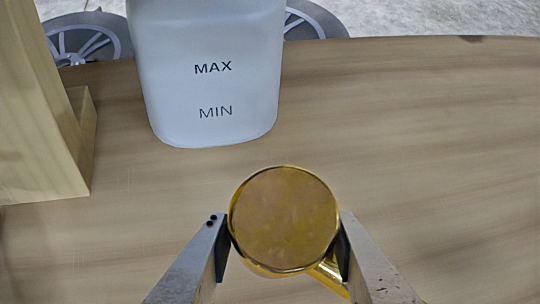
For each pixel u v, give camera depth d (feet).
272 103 1.084
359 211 1.037
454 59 1.448
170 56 0.877
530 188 1.091
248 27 0.853
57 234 0.963
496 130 1.231
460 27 6.284
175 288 0.373
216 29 0.838
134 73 1.335
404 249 0.972
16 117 0.784
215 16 0.824
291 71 1.358
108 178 1.074
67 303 0.855
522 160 1.157
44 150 0.875
